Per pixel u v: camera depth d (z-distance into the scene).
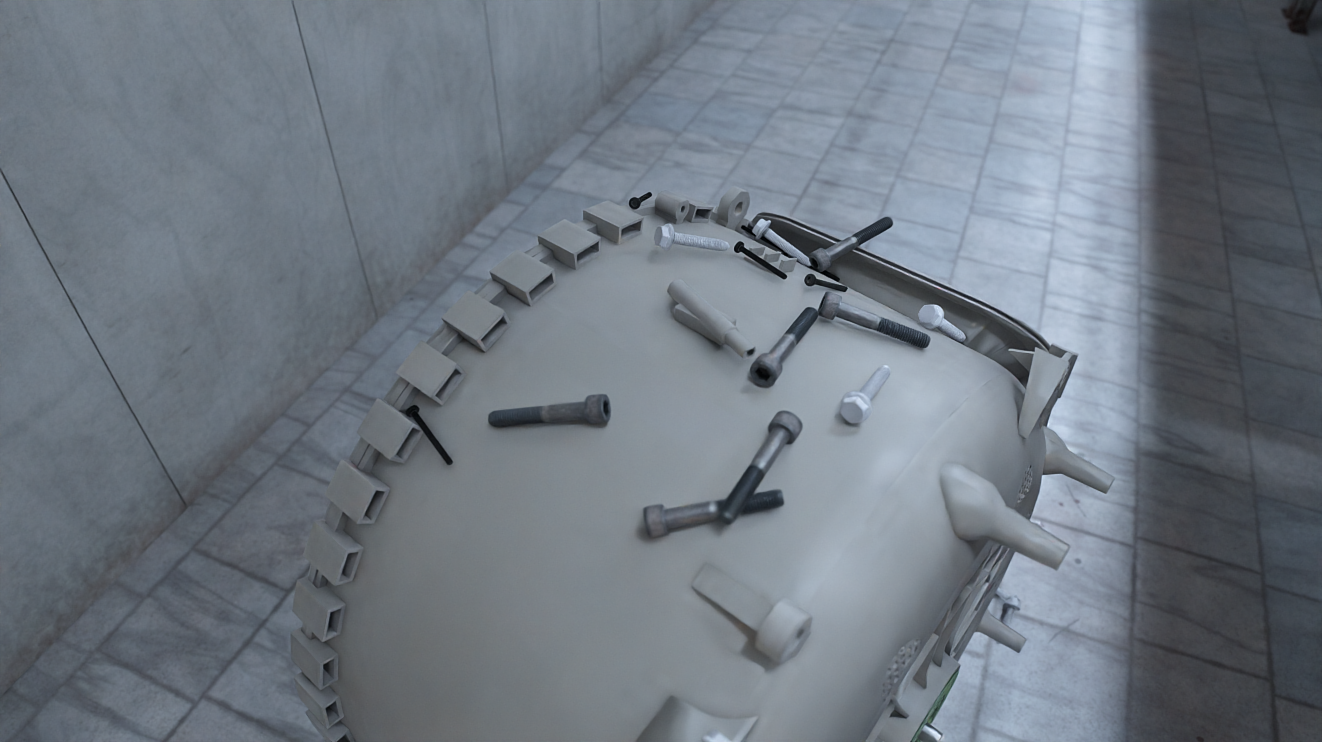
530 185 1.645
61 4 0.756
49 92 0.770
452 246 1.484
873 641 0.419
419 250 1.397
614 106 1.893
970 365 0.536
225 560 1.014
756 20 2.275
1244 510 1.076
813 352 0.507
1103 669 0.917
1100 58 2.130
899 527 0.434
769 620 0.387
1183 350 1.306
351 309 1.275
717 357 0.501
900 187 1.650
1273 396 1.232
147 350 0.952
